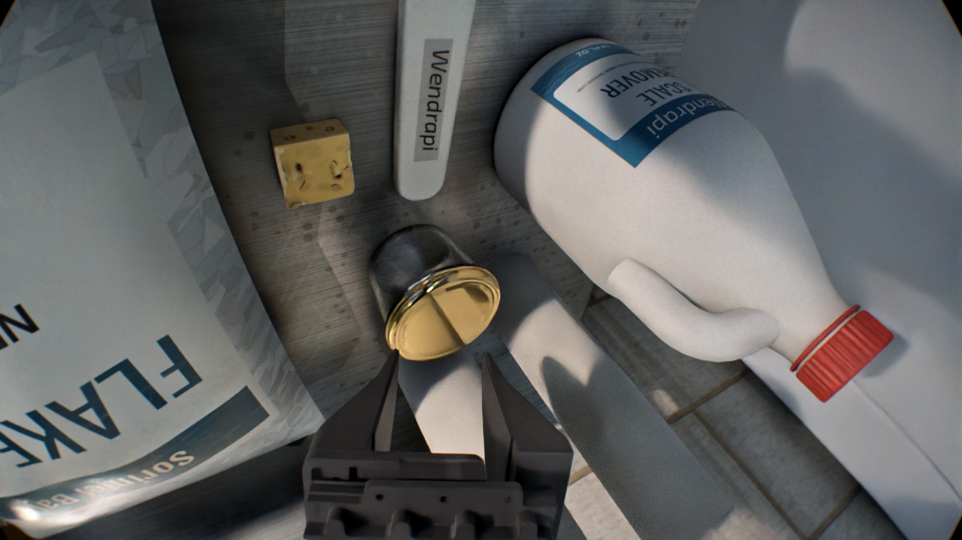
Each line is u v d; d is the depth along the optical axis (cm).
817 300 19.5
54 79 11.2
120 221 14.5
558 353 33.9
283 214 26.8
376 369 42.1
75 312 14.7
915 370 41.9
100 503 23.3
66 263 13.7
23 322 13.4
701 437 56.0
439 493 14.0
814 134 45.5
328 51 22.0
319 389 39.8
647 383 61.1
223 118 21.5
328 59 22.3
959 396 37.8
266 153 23.8
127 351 17.0
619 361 63.2
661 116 22.2
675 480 27.4
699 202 20.8
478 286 29.7
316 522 13.9
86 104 12.3
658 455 28.4
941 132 34.5
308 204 27.2
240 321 22.0
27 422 15.3
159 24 17.5
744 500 50.5
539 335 35.1
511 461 16.9
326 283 32.0
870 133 40.5
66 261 13.7
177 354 19.0
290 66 21.6
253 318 23.3
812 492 51.5
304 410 31.5
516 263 39.7
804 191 48.3
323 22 21.0
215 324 20.1
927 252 38.5
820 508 50.0
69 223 13.2
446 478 14.5
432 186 29.2
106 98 12.7
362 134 26.0
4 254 12.1
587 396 31.7
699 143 21.0
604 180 23.0
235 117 21.8
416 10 21.4
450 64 24.2
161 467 22.4
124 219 14.6
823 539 47.4
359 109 24.9
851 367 17.8
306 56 21.6
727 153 20.9
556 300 37.4
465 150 30.4
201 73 19.7
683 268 21.7
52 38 10.7
